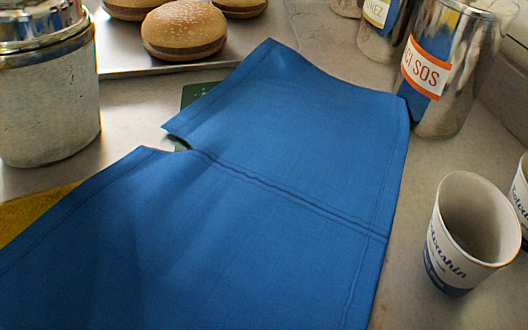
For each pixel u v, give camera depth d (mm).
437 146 372
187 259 216
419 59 347
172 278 206
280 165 295
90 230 211
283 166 294
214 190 259
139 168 262
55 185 240
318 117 362
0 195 226
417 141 371
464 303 235
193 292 202
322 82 423
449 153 367
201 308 196
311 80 420
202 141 293
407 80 367
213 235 232
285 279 220
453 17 308
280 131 330
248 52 440
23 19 199
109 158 267
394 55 494
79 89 245
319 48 500
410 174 327
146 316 187
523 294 250
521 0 434
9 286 183
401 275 241
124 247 210
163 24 362
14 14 196
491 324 227
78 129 257
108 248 207
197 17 385
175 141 296
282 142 318
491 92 459
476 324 225
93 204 226
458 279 219
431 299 232
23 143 232
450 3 304
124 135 289
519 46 436
